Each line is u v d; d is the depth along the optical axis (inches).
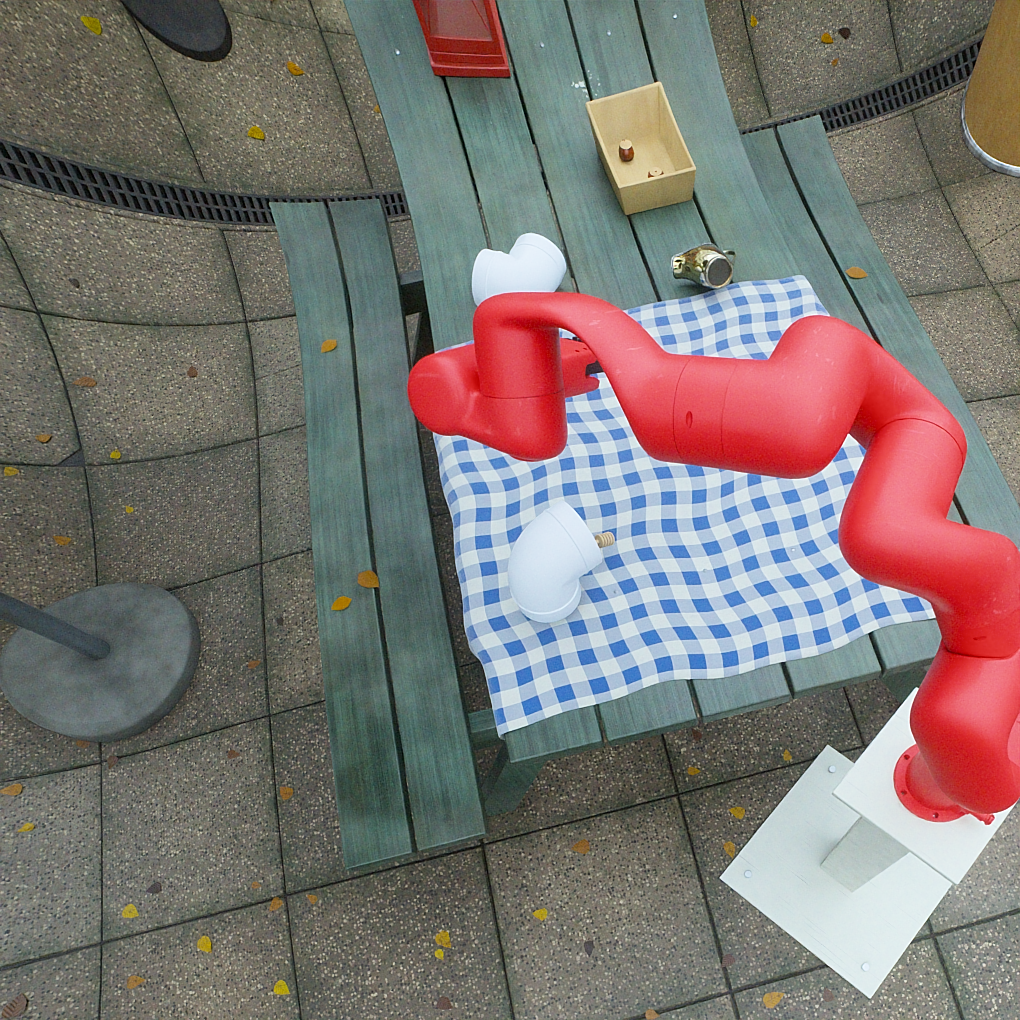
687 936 65.84
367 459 60.56
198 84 97.58
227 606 76.35
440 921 66.34
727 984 64.80
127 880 67.42
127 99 96.01
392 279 67.30
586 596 42.96
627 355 21.41
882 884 66.70
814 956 65.29
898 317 65.24
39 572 77.68
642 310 49.86
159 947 65.52
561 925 66.18
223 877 67.53
